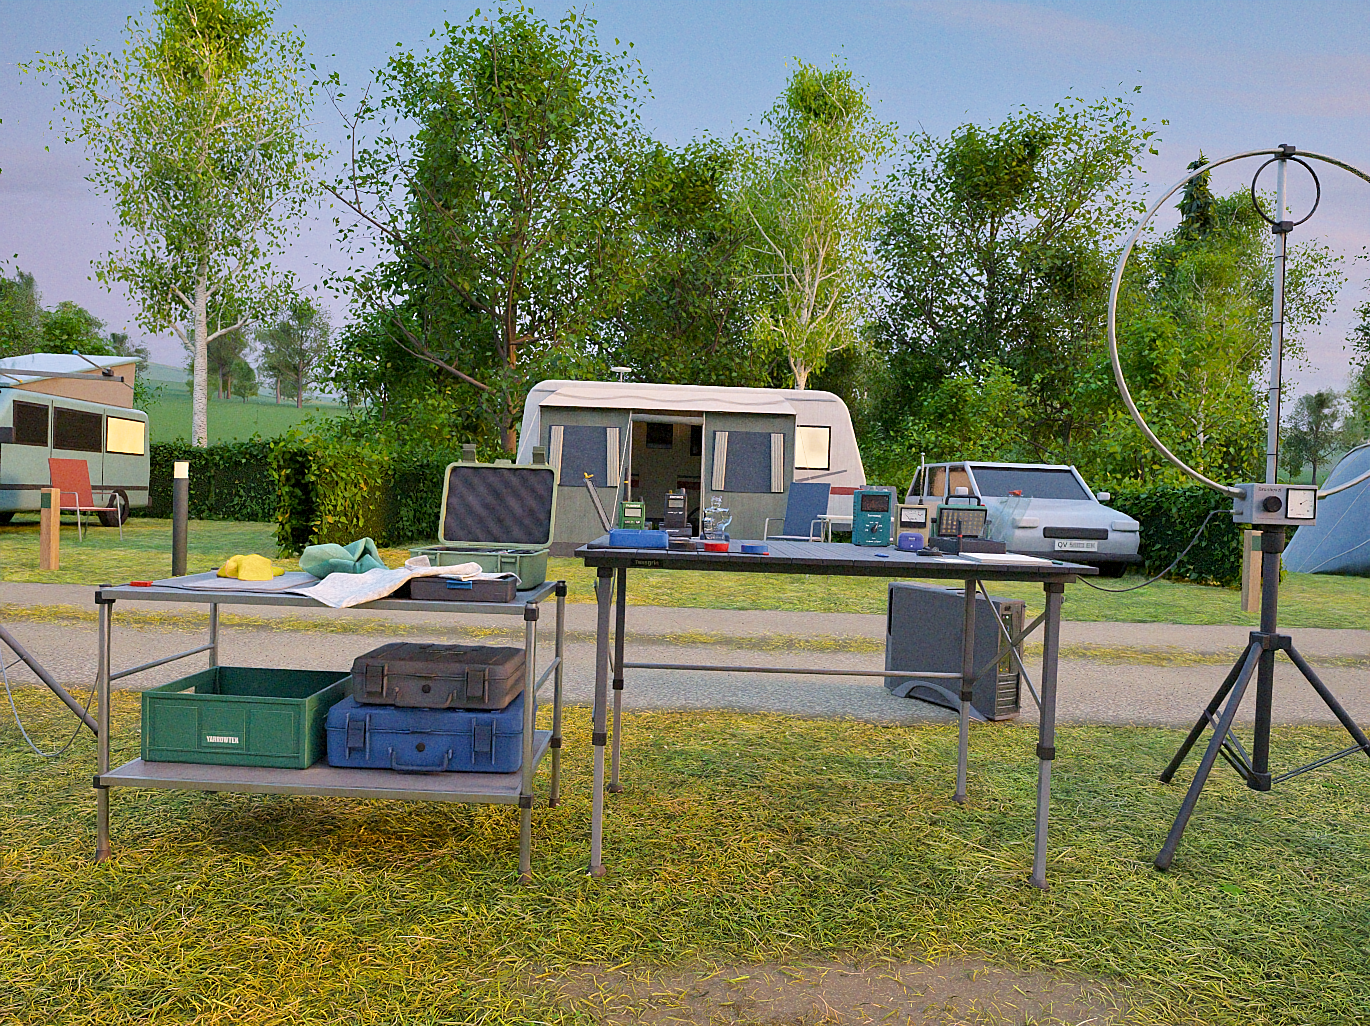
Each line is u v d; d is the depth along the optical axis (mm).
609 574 1846
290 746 1890
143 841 1943
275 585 1940
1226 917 1745
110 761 2482
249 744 1893
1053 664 1853
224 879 1776
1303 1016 1386
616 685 2395
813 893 1822
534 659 1812
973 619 2393
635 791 2415
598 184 17641
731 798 2390
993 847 2098
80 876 1714
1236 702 2100
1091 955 1587
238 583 1951
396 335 18874
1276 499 2118
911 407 30408
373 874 1833
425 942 1565
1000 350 28459
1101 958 1582
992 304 30356
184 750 1894
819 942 1617
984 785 2549
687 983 1462
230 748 1893
